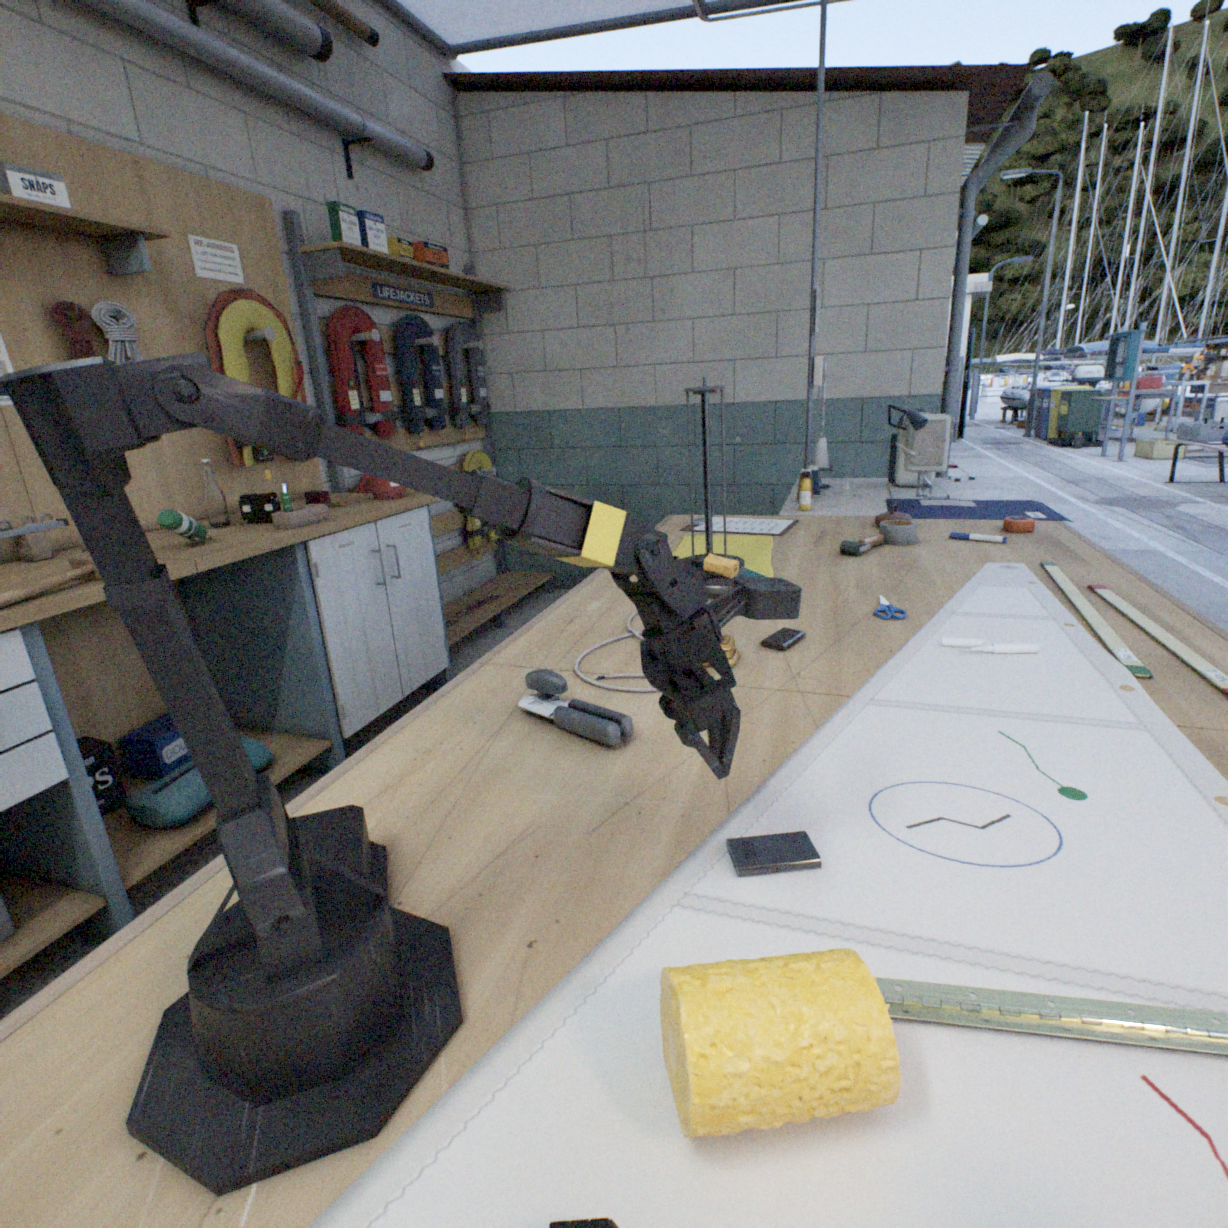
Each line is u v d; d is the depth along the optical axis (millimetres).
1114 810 668
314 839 597
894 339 3363
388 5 3087
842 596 1368
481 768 801
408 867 638
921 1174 372
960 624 1183
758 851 617
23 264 1798
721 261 3503
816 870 607
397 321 3314
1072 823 652
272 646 2219
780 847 621
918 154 3107
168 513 1767
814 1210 358
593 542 475
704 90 3398
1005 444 11625
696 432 3808
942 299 3248
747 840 633
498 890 602
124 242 1956
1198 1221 345
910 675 991
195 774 1903
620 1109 413
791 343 3516
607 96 3438
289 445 356
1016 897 564
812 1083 368
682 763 790
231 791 399
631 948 532
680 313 3643
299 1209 371
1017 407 15593
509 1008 486
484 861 641
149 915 594
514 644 1194
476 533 3952
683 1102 378
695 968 411
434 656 2775
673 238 3542
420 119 3407
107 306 1968
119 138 2034
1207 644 1049
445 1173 384
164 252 2161
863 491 2619
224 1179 378
